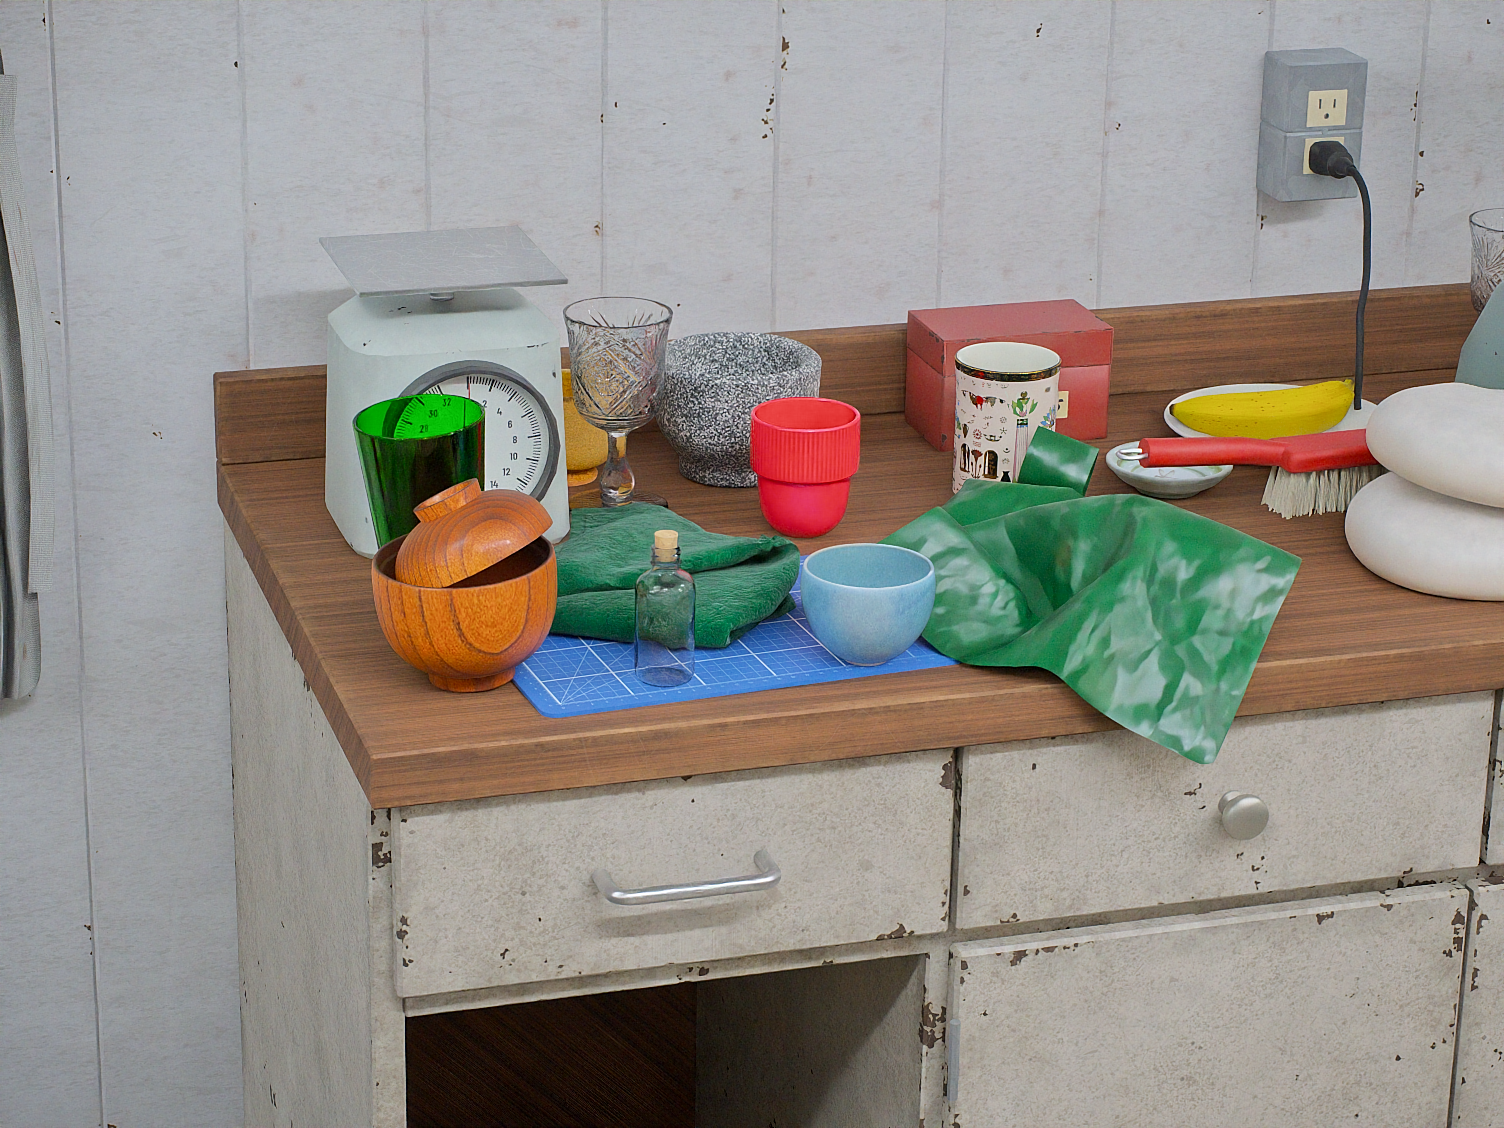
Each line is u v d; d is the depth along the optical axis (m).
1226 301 3.002
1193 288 3.000
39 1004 2.909
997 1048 2.492
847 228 2.889
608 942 2.374
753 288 2.883
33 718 2.825
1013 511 2.617
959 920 2.450
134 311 2.739
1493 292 2.849
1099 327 2.847
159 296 2.741
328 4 2.703
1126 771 2.448
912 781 2.401
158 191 2.713
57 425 2.751
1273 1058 2.564
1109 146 2.933
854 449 2.625
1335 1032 2.572
